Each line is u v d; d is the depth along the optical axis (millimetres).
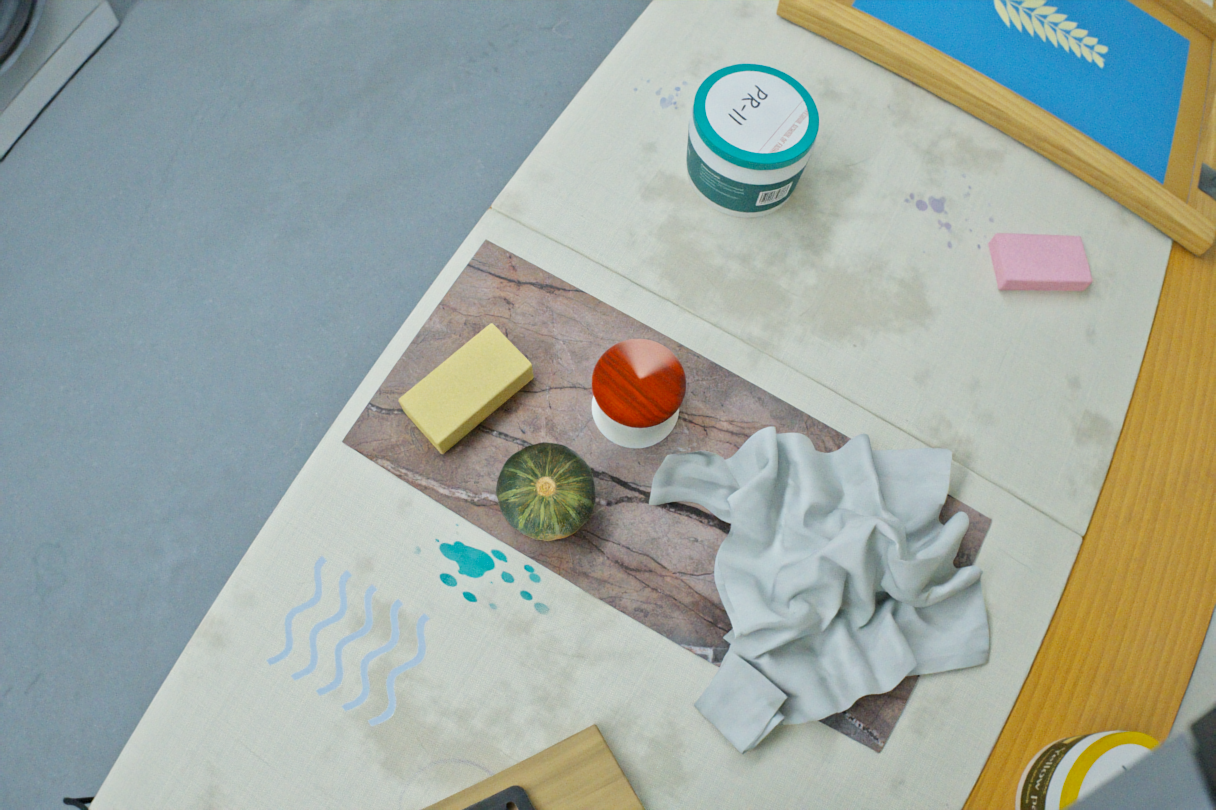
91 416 1660
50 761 1427
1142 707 670
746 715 651
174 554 1571
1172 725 671
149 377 1689
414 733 673
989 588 710
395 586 712
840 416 761
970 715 674
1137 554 717
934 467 711
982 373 775
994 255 805
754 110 752
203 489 1614
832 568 656
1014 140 863
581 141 852
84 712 1464
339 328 1724
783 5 887
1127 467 745
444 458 745
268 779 656
